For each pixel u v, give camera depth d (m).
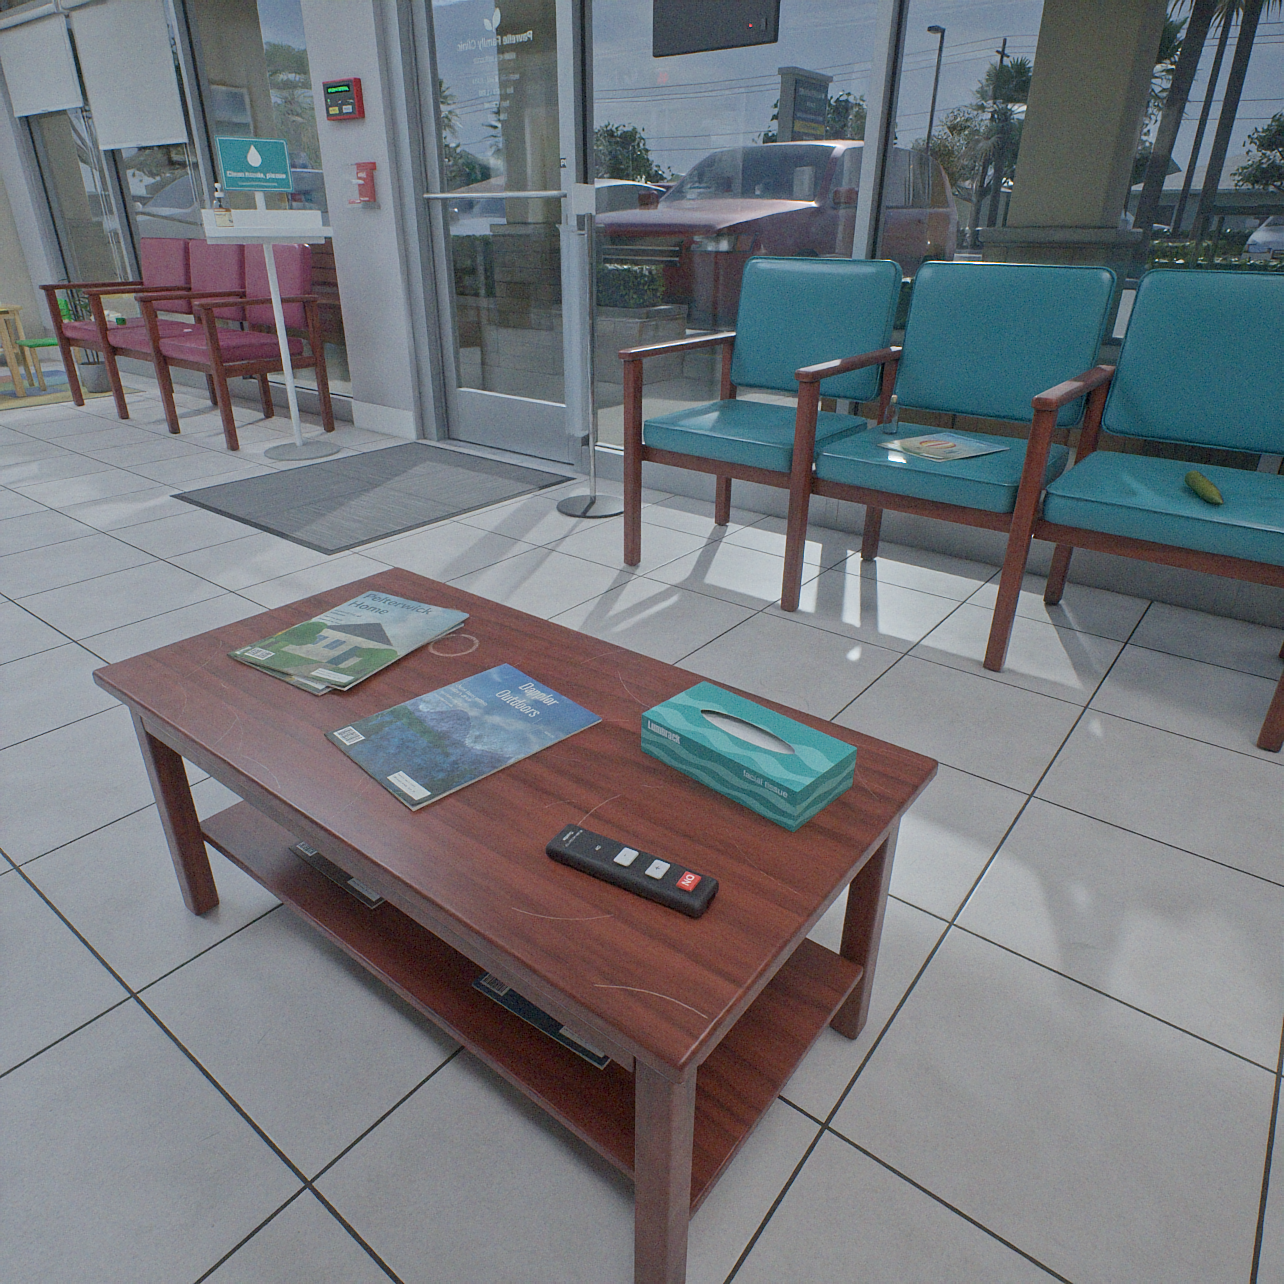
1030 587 2.616
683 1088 0.714
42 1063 1.120
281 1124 1.047
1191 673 2.119
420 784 0.943
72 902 1.385
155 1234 0.932
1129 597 2.551
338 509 3.262
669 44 2.888
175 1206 0.959
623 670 1.196
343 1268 0.903
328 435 4.410
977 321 2.366
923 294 2.438
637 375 2.500
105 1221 0.944
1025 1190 0.981
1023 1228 0.944
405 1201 0.966
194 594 2.527
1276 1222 0.951
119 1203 0.962
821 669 2.126
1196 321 2.068
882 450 2.203
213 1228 0.938
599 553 2.862
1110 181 3.887
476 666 1.204
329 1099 1.077
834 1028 1.170
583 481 3.657
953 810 1.617
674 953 0.733
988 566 2.775
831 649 2.226
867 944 1.083
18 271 6.483
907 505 2.161
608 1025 0.674
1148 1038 1.166
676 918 0.770
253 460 3.941
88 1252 0.916
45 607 2.435
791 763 0.904
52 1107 1.065
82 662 2.135
